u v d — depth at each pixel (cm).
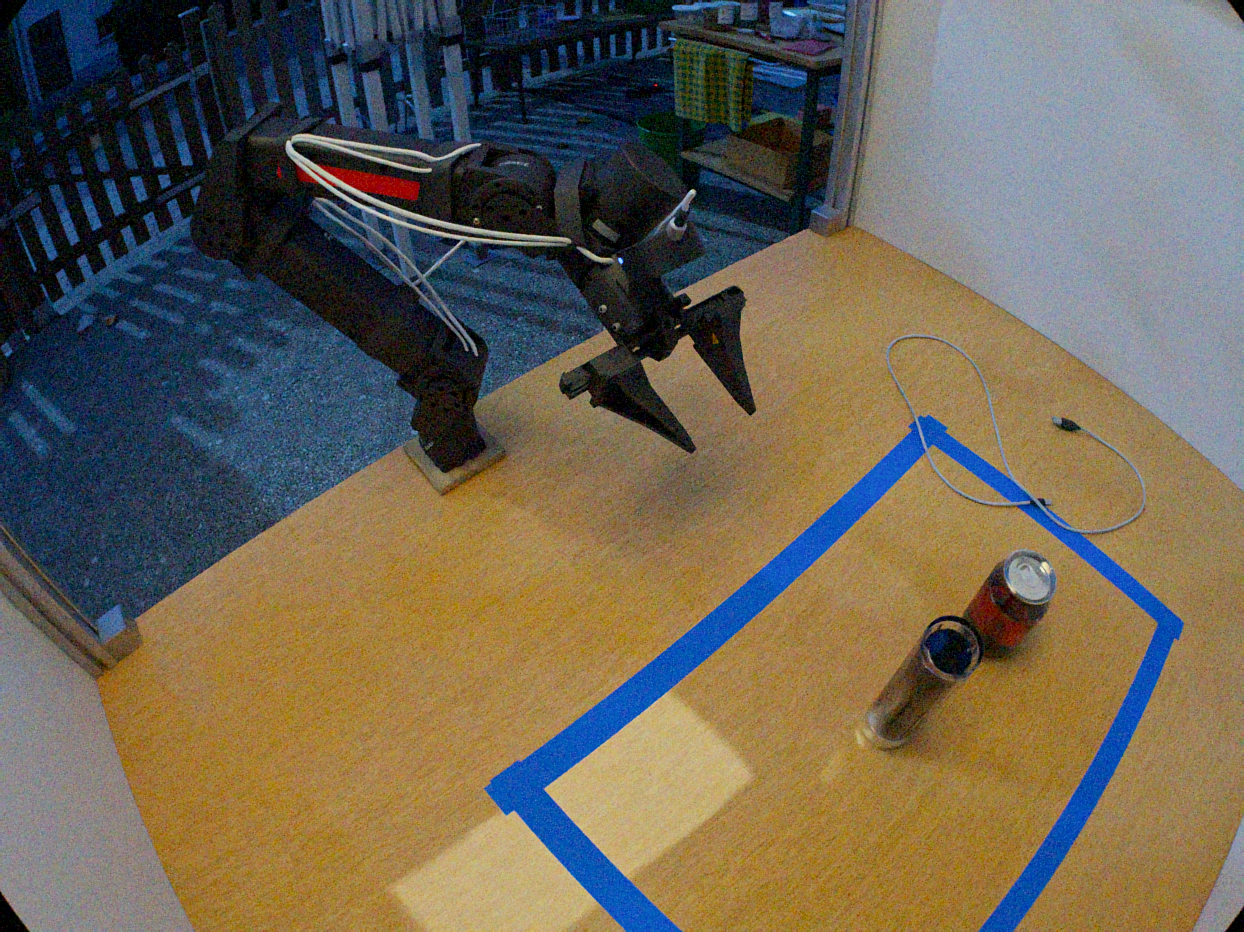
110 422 181.4
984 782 47.2
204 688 53.5
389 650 57.3
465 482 70.1
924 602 59.5
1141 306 70.5
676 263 43.6
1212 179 51.9
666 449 72.7
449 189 46.4
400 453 73.0
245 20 226.8
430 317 61.0
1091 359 81.7
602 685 55.4
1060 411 76.3
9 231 191.1
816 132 208.2
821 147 200.6
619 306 50.4
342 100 180.3
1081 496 67.0
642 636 58.4
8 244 193.9
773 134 218.2
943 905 40.5
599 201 48.3
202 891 40.1
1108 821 42.3
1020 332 87.2
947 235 92.1
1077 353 83.3
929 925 39.5
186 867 41.3
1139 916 35.0
